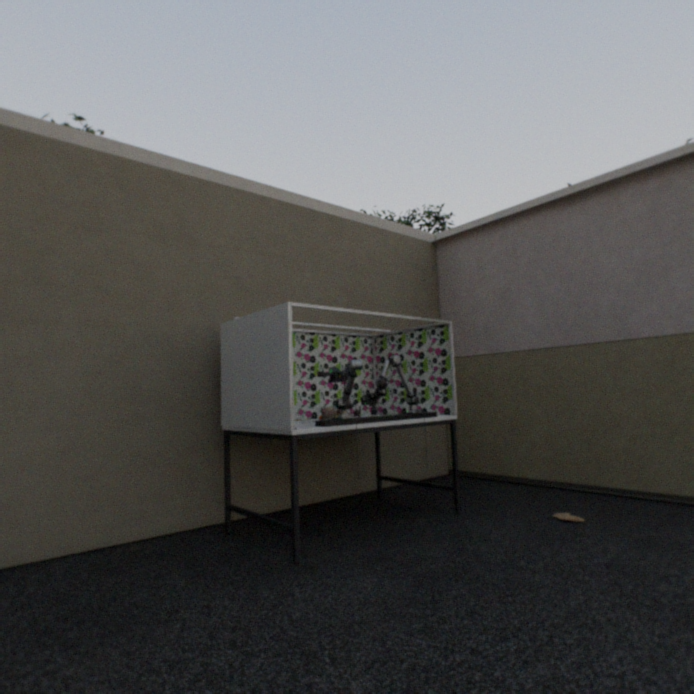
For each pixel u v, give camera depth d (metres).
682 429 3.887
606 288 4.401
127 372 3.475
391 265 5.447
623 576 2.461
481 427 5.385
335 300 4.846
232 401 3.518
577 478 4.531
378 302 5.245
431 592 2.369
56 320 3.213
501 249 5.281
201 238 3.967
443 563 2.767
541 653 1.775
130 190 3.627
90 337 3.339
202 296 3.918
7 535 2.910
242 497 3.956
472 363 5.516
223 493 3.853
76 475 3.191
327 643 1.913
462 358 5.627
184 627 2.088
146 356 3.576
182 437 3.686
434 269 5.953
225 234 4.116
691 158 3.891
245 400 3.362
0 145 3.103
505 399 5.165
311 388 4.234
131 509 3.391
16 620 2.193
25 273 3.123
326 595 2.381
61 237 3.285
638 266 4.197
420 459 5.415
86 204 3.413
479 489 4.805
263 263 4.335
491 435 5.280
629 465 4.185
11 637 2.030
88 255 3.387
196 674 1.721
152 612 2.247
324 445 4.561
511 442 5.087
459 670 1.690
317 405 4.257
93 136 3.491
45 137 3.283
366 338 4.733
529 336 4.979
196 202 3.971
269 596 2.392
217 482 3.830
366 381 4.671
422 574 2.611
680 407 3.905
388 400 4.588
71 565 2.939
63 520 3.113
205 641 1.960
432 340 4.195
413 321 5.590
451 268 5.809
